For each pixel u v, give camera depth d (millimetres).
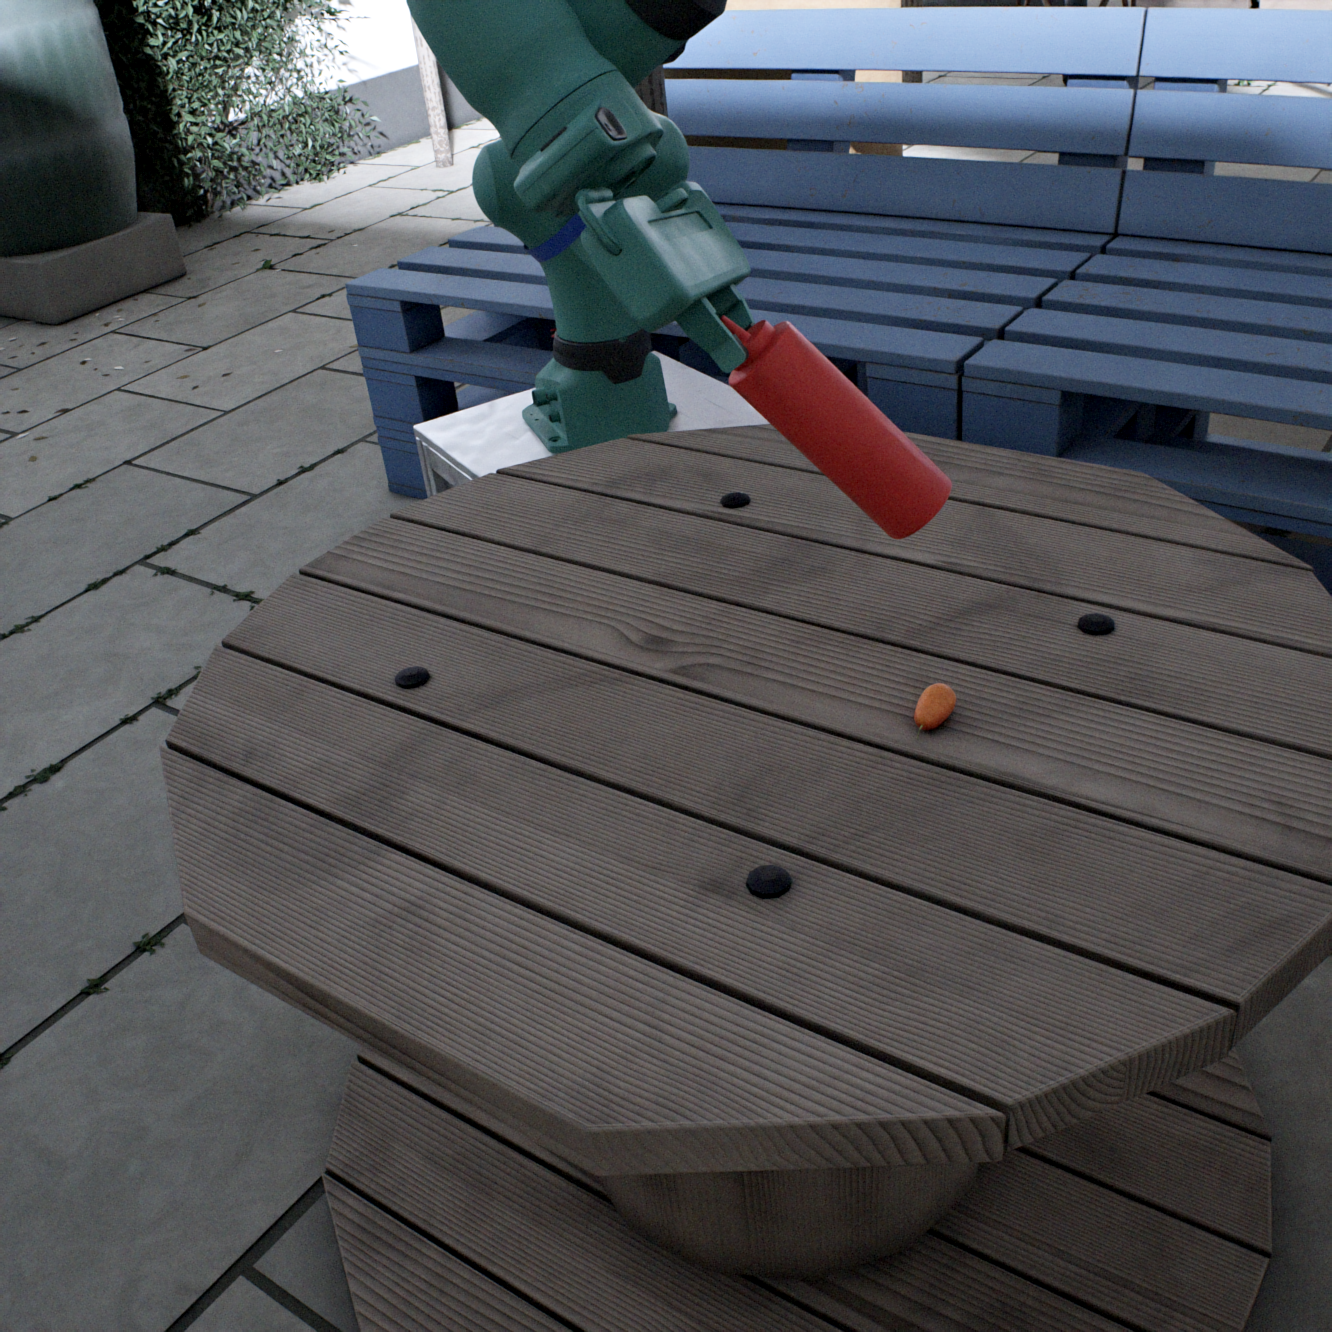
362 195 4974
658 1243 1199
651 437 1402
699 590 1128
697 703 990
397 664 1081
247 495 2785
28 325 4055
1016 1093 672
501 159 1535
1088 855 810
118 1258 1286
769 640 1051
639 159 841
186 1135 1407
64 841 1860
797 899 807
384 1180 1287
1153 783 858
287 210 4916
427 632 1118
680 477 1314
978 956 752
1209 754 876
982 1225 1177
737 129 2585
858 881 814
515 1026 747
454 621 1129
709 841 860
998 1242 1161
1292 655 958
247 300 3983
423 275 2465
